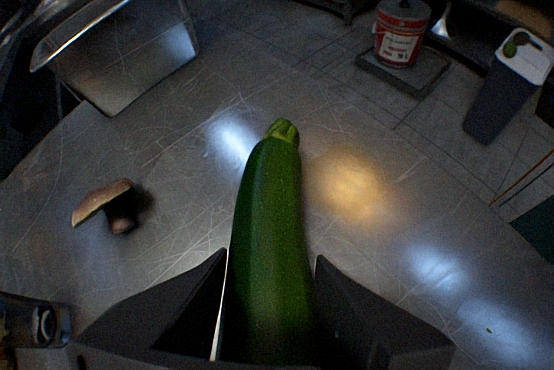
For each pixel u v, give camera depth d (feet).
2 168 2.213
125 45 0.648
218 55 0.854
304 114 0.656
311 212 0.529
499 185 3.247
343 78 4.735
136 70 0.735
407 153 0.559
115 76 0.694
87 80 0.630
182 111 0.738
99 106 0.724
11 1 4.347
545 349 0.297
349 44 5.254
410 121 4.041
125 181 0.517
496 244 0.425
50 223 0.625
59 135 0.828
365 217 0.506
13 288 0.532
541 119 3.638
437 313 0.393
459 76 4.404
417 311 0.402
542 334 0.314
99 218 0.603
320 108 0.659
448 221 0.470
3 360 0.369
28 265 0.565
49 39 0.614
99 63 0.625
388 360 0.164
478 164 3.473
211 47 0.891
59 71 0.548
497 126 3.085
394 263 0.453
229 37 0.906
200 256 0.517
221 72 0.799
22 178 0.761
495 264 0.408
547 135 3.460
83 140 0.774
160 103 0.778
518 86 2.412
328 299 0.321
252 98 0.714
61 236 0.595
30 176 0.753
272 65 0.775
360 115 0.629
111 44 0.613
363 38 5.314
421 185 0.517
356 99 4.429
